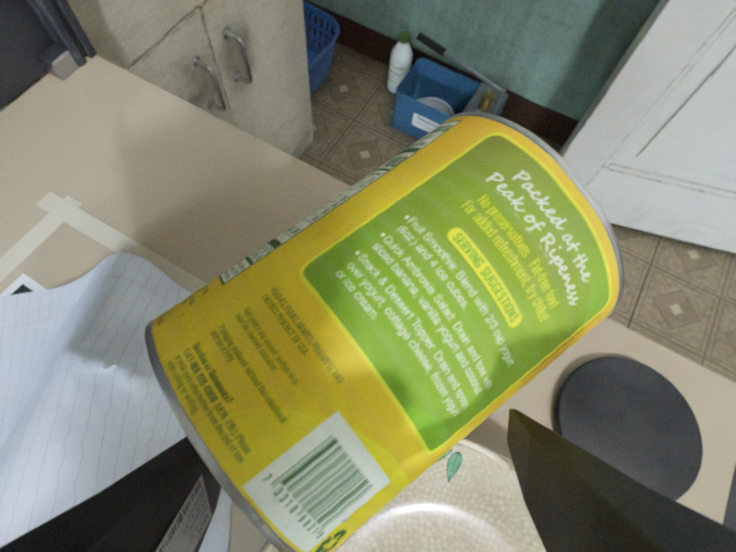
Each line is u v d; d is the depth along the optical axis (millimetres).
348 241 106
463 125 122
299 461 92
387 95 1567
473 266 102
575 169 1234
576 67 1284
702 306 1302
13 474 211
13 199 353
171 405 92
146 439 234
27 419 225
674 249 1373
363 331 97
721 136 1038
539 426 109
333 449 94
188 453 99
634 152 1152
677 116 1022
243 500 89
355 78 1592
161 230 348
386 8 1444
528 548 261
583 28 1194
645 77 957
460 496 270
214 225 352
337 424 94
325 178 374
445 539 265
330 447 94
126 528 78
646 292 1312
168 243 344
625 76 967
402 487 112
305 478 93
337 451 94
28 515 204
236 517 274
